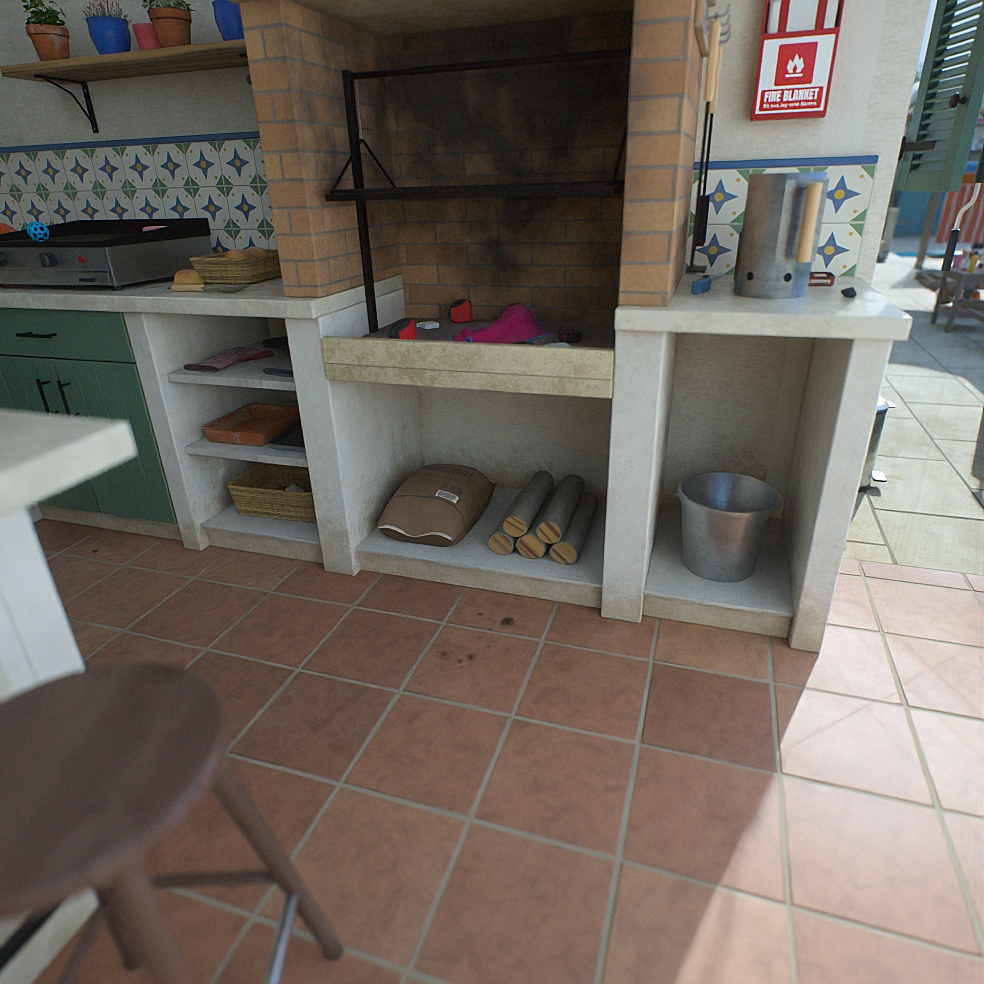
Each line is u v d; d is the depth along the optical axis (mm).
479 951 1144
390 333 1924
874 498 2678
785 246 1569
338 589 2183
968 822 1343
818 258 1959
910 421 3488
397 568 2235
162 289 2141
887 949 1127
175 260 2327
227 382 2128
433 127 2100
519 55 1941
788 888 1230
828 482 1624
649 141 1459
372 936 1171
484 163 2096
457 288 2294
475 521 2347
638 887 1237
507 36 1931
